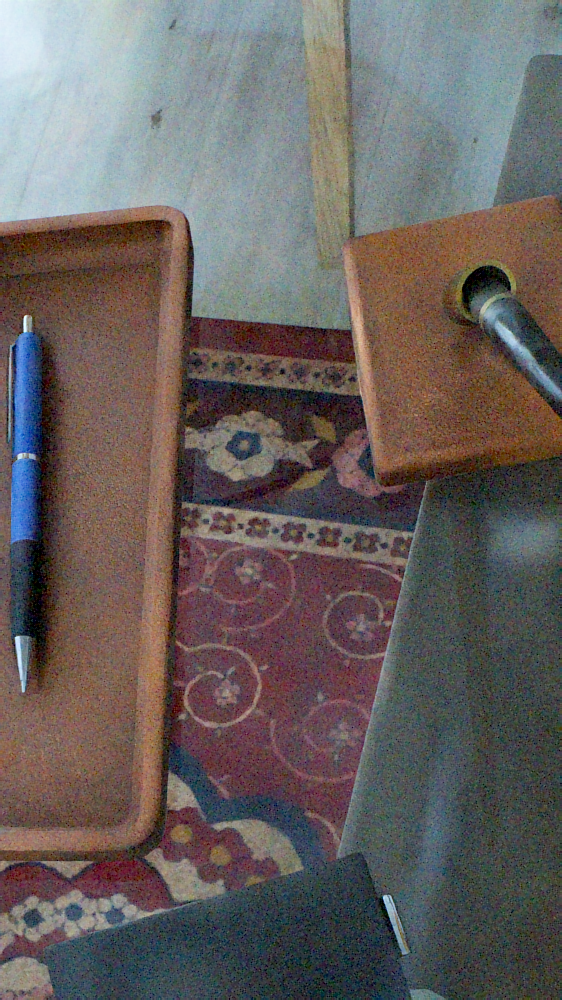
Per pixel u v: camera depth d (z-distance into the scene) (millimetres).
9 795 392
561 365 289
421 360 393
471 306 356
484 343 390
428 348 393
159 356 425
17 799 391
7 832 374
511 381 384
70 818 386
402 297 400
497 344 328
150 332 429
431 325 396
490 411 383
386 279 404
